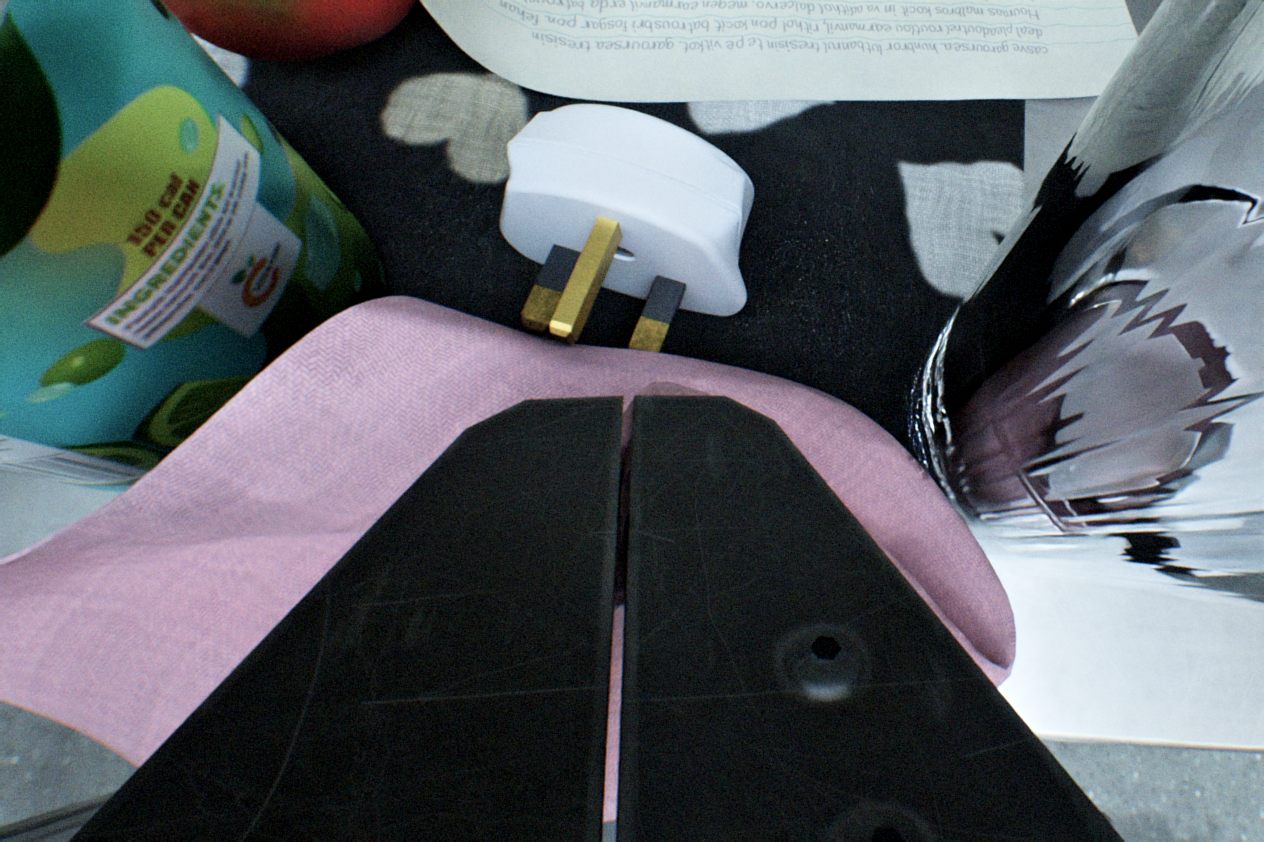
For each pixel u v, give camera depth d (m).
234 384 0.139
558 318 0.150
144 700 0.155
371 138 0.204
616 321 0.199
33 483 0.164
